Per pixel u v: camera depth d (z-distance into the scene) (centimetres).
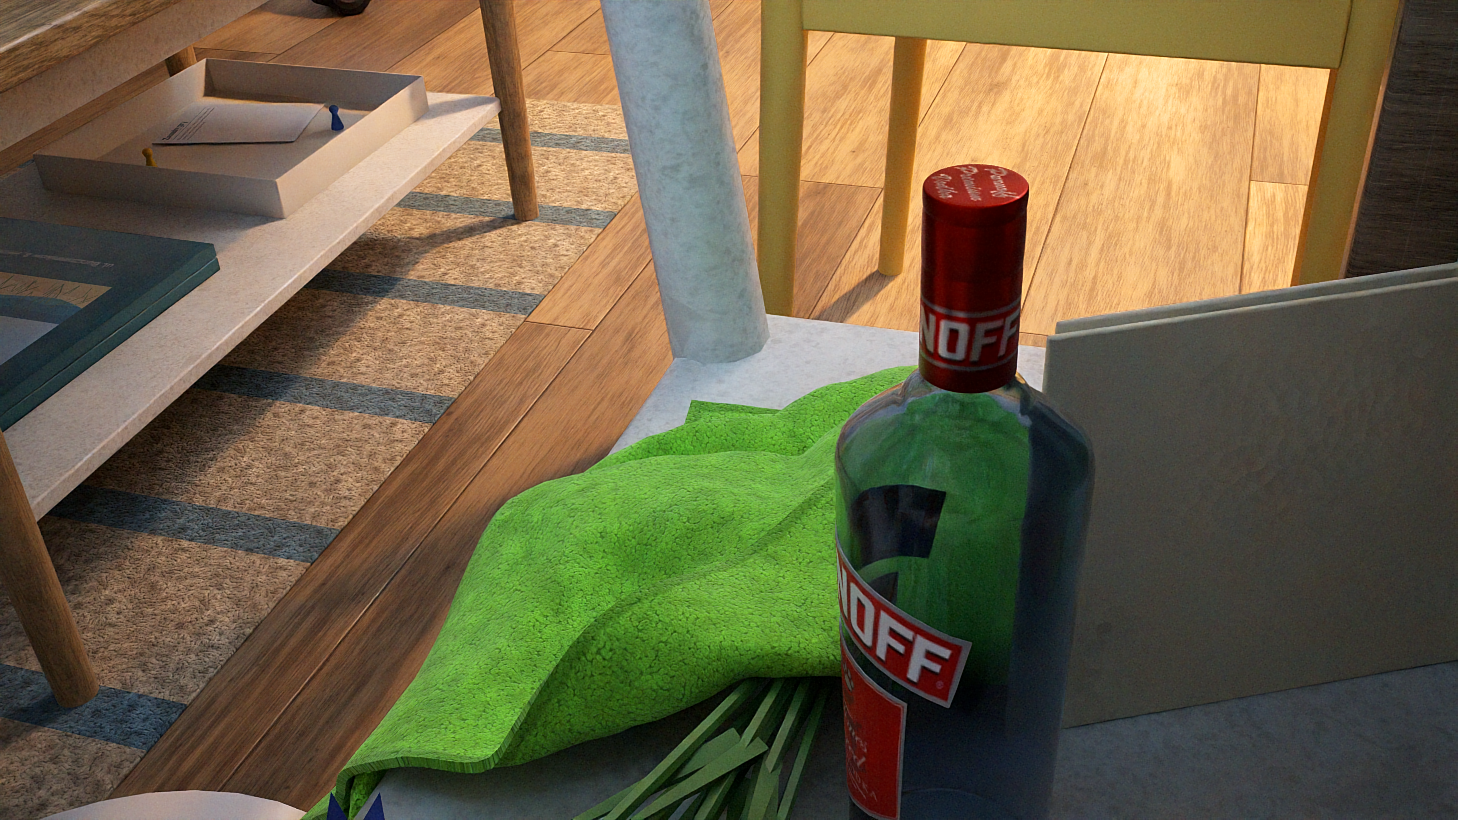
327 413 127.8
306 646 102.5
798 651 28.4
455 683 32.3
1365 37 82.5
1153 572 29.5
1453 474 29.5
